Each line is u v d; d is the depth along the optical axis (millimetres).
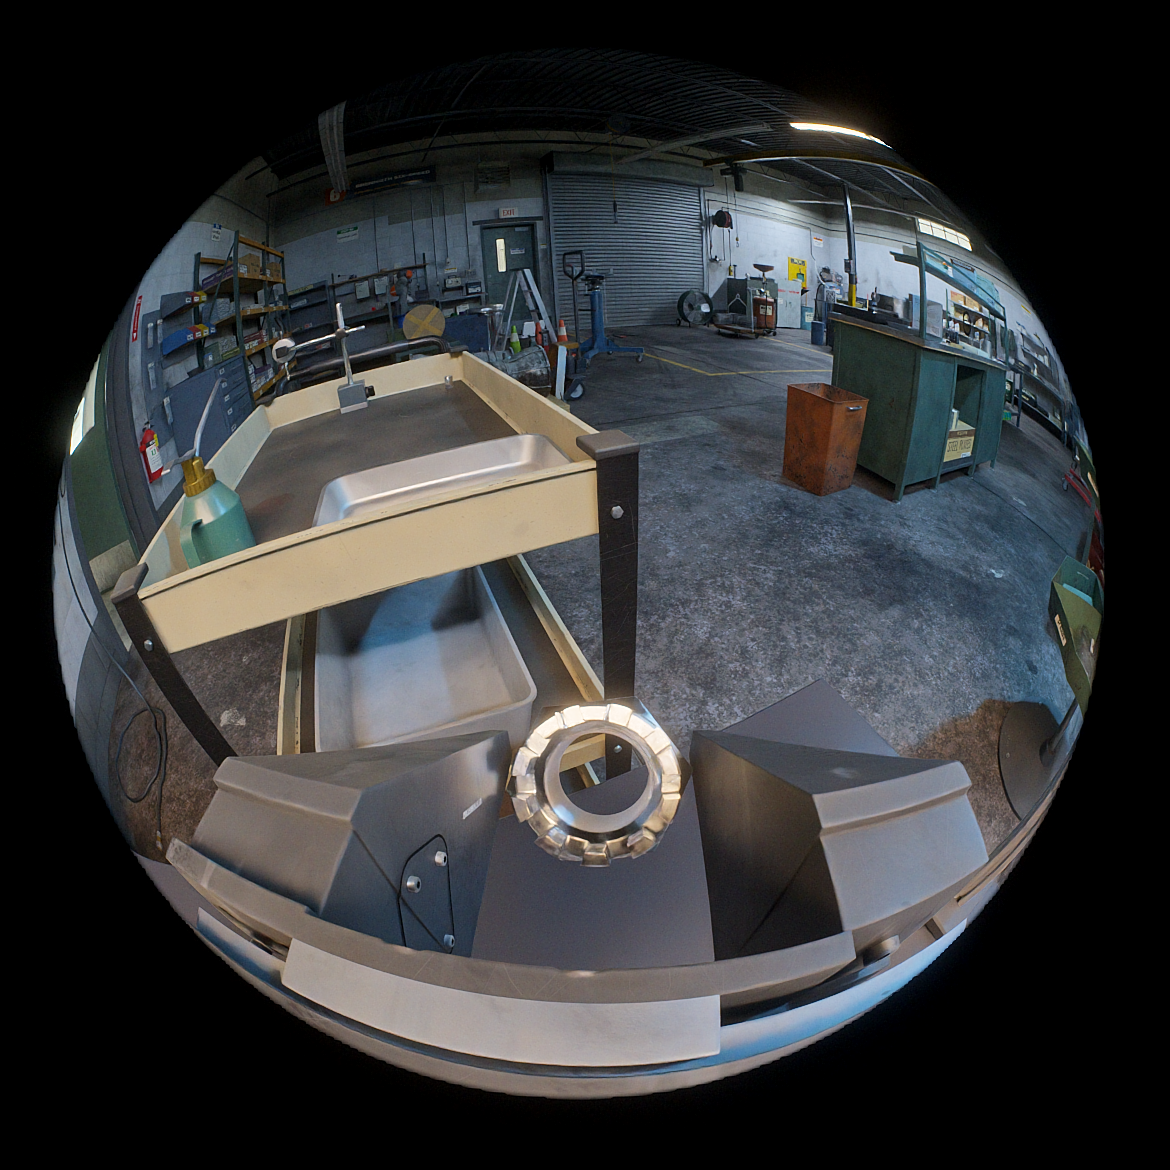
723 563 1792
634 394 3845
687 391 3906
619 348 4969
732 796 85
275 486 595
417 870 64
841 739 279
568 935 195
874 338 1919
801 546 1861
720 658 1393
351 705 695
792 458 2318
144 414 1798
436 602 861
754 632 1472
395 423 773
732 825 82
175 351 2163
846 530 1950
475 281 6771
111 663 1240
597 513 424
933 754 990
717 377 4384
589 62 1920
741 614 1547
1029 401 4776
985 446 2397
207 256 2372
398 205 5529
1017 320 4389
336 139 2453
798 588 1638
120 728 1078
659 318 8230
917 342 1645
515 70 2614
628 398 3743
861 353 2041
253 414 780
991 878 115
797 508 2127
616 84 3319
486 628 807
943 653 1287
